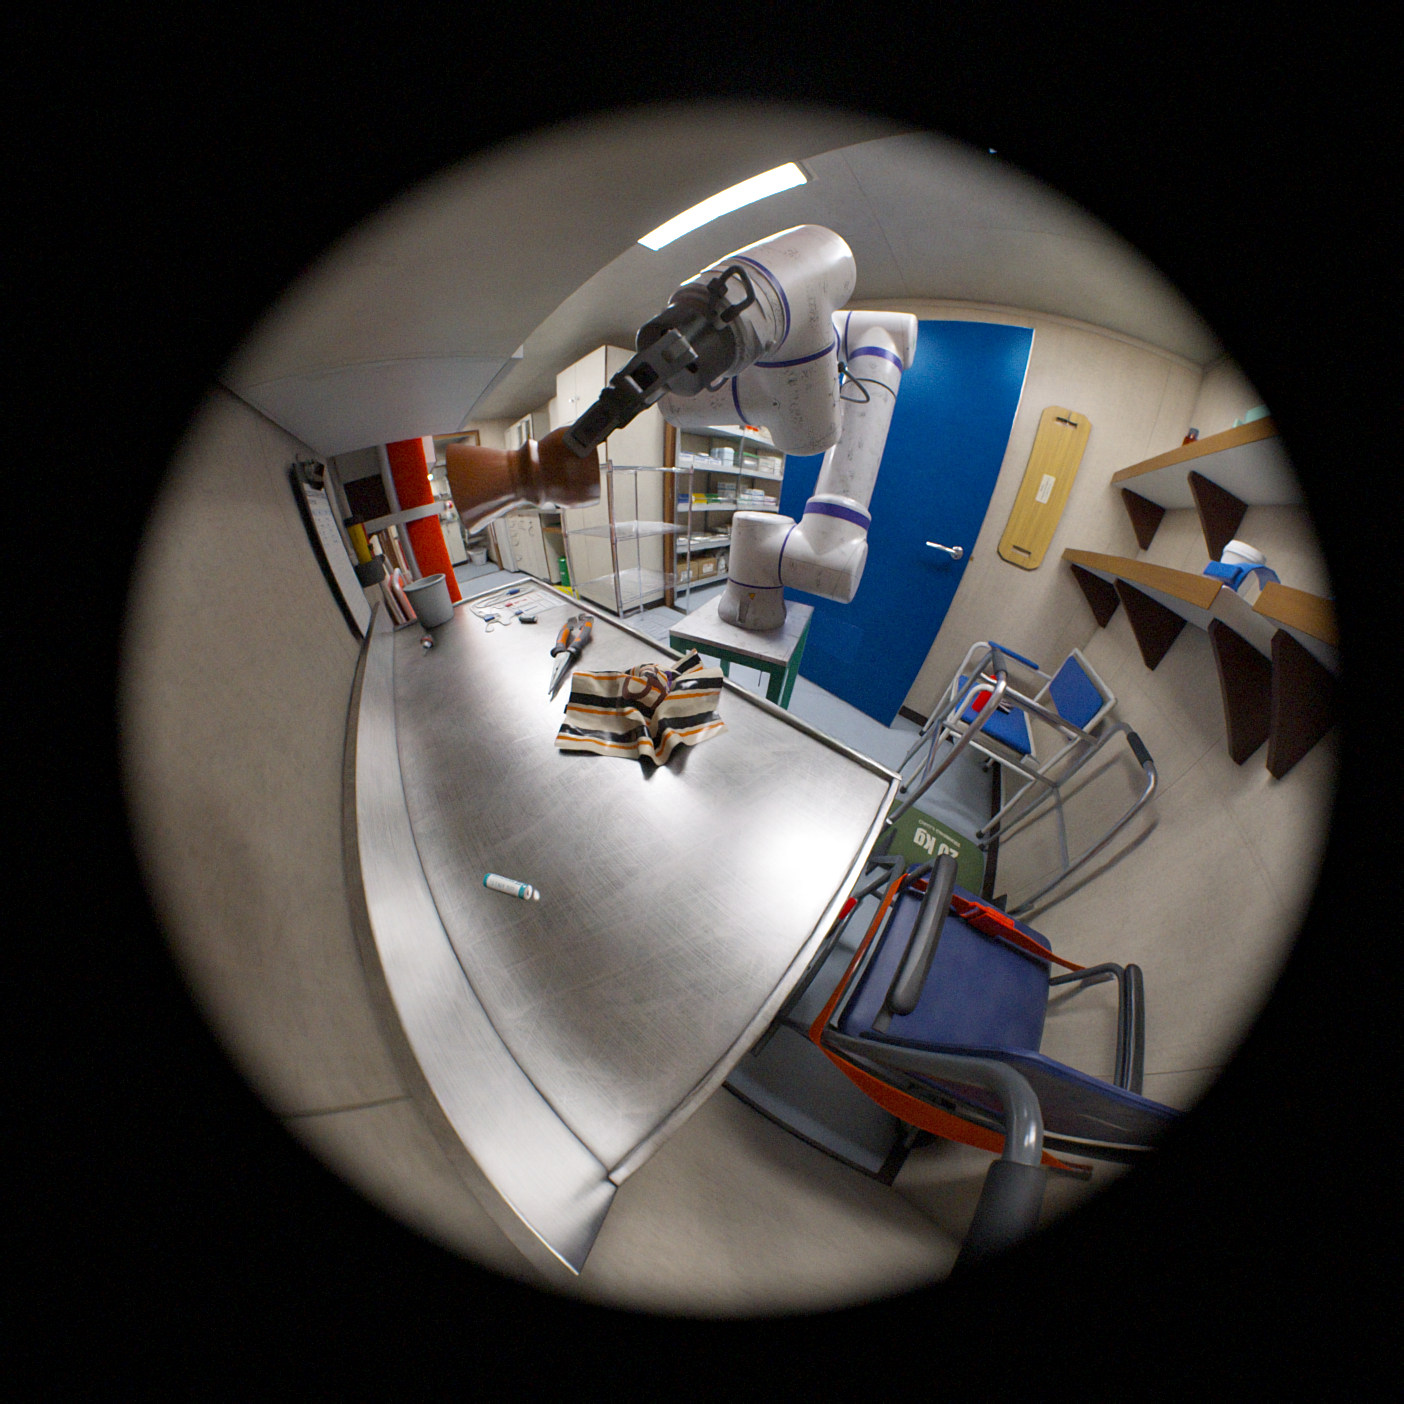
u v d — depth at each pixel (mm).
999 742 954
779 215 320
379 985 79
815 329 169
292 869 74
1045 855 682
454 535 3758
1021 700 710
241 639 78
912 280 490
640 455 1769
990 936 419
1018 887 725
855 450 495
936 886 350
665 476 1979
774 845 294
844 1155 316
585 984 177
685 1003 177
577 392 1427
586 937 206
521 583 860
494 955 176
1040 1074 75
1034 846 764
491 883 212
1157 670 450
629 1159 78
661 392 163
